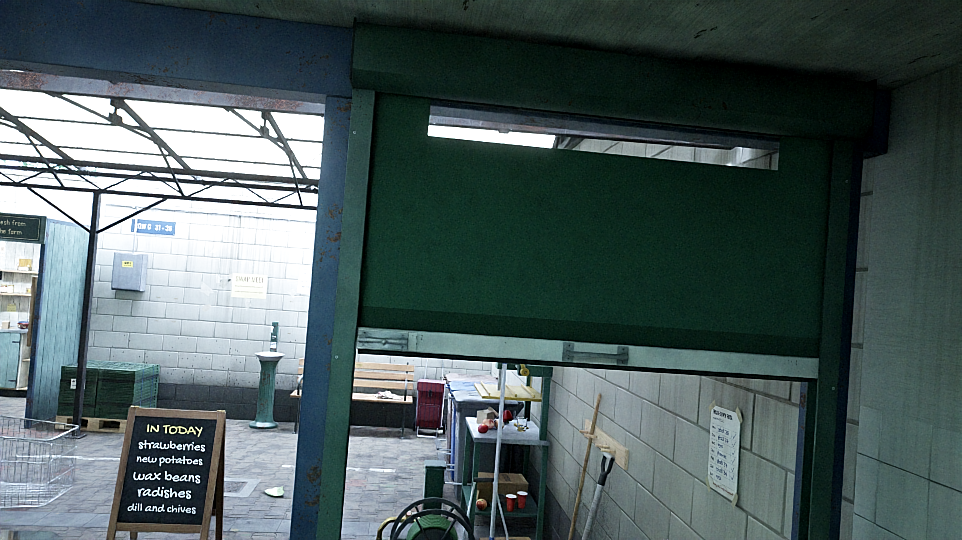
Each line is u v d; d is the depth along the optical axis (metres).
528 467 5.484
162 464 4.176
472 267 1.492
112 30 1.432
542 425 4.820
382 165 1.473
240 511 5.065
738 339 1.562
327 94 1.484
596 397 3.888
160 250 8.062
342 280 1.437
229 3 1.411
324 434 1.476
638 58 1.467
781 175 1.582
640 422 3.156
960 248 1.400
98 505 4.984
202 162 6.950
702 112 1.481
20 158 6.850
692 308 1.550
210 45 1.455
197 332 8.098
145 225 8.040
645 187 1.543
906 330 1.531
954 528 1.362
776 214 1.578
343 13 1.417
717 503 2.351
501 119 1.584
